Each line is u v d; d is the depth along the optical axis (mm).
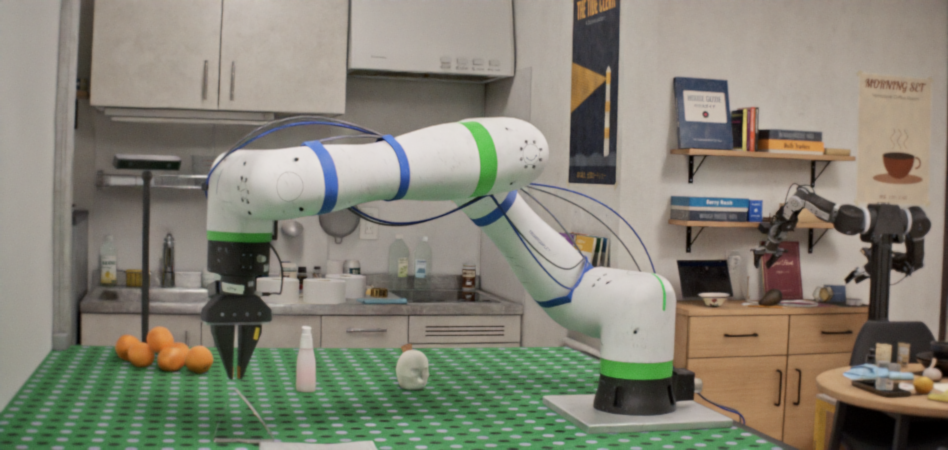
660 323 2085
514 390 2380
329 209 1735
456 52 4140
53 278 2658
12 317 2060
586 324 2174
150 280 4250
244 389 2274
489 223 2132
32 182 2296
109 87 3874
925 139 5204
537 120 3965
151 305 3699
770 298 4678
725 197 4748
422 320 3966
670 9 4822
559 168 3734
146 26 3902
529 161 1908
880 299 4373
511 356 2835
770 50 4960
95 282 4192
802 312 4638
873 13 5106
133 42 3891
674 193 4853
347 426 1982
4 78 1917
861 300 4786
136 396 2142
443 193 1842
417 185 1806
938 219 5241
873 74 5112
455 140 1837
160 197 4266
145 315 2707
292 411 2086
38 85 2333
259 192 1653
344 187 1725
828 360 4687
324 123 1773
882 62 5126
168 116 3969
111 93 3877
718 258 4920
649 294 2077
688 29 4848
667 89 4829
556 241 2195
